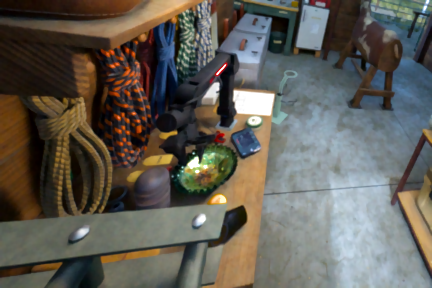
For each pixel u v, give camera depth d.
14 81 0.300
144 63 0.675
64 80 0.315
